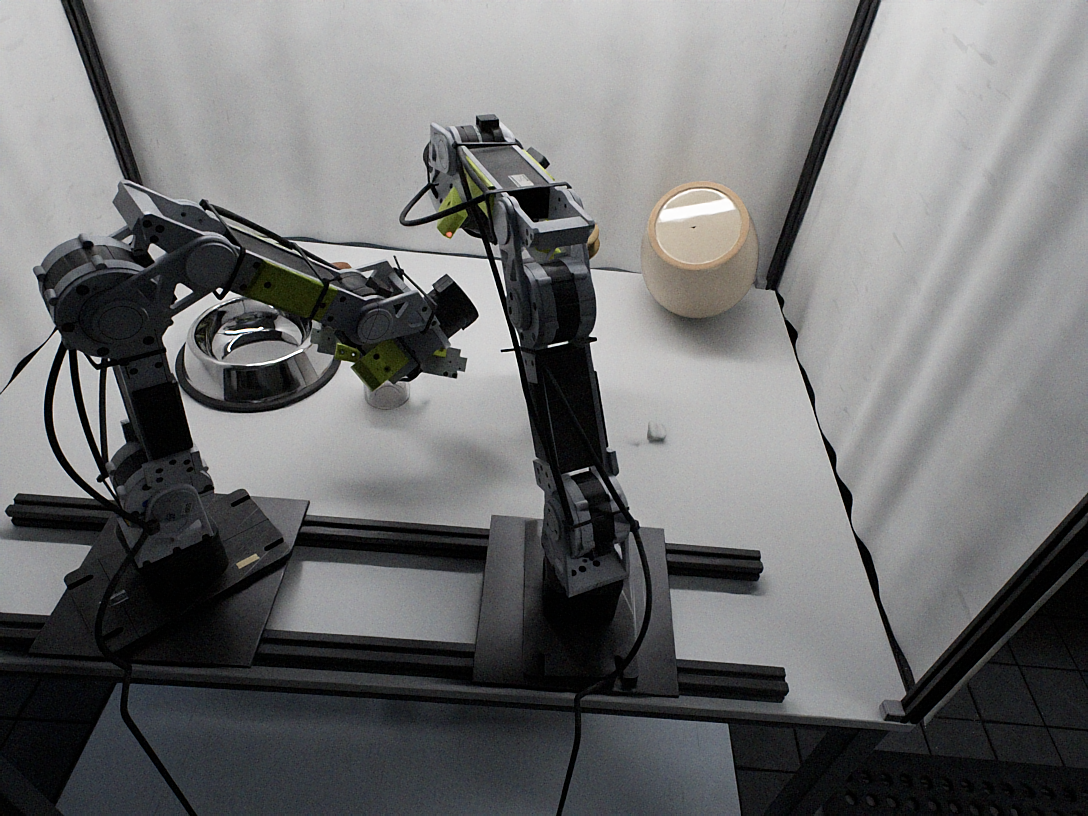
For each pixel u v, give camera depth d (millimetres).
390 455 1073
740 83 1239
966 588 800
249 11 1192
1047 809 1669
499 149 824
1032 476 708
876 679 884
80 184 1260
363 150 1344
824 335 1234
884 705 845
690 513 1044
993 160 807
